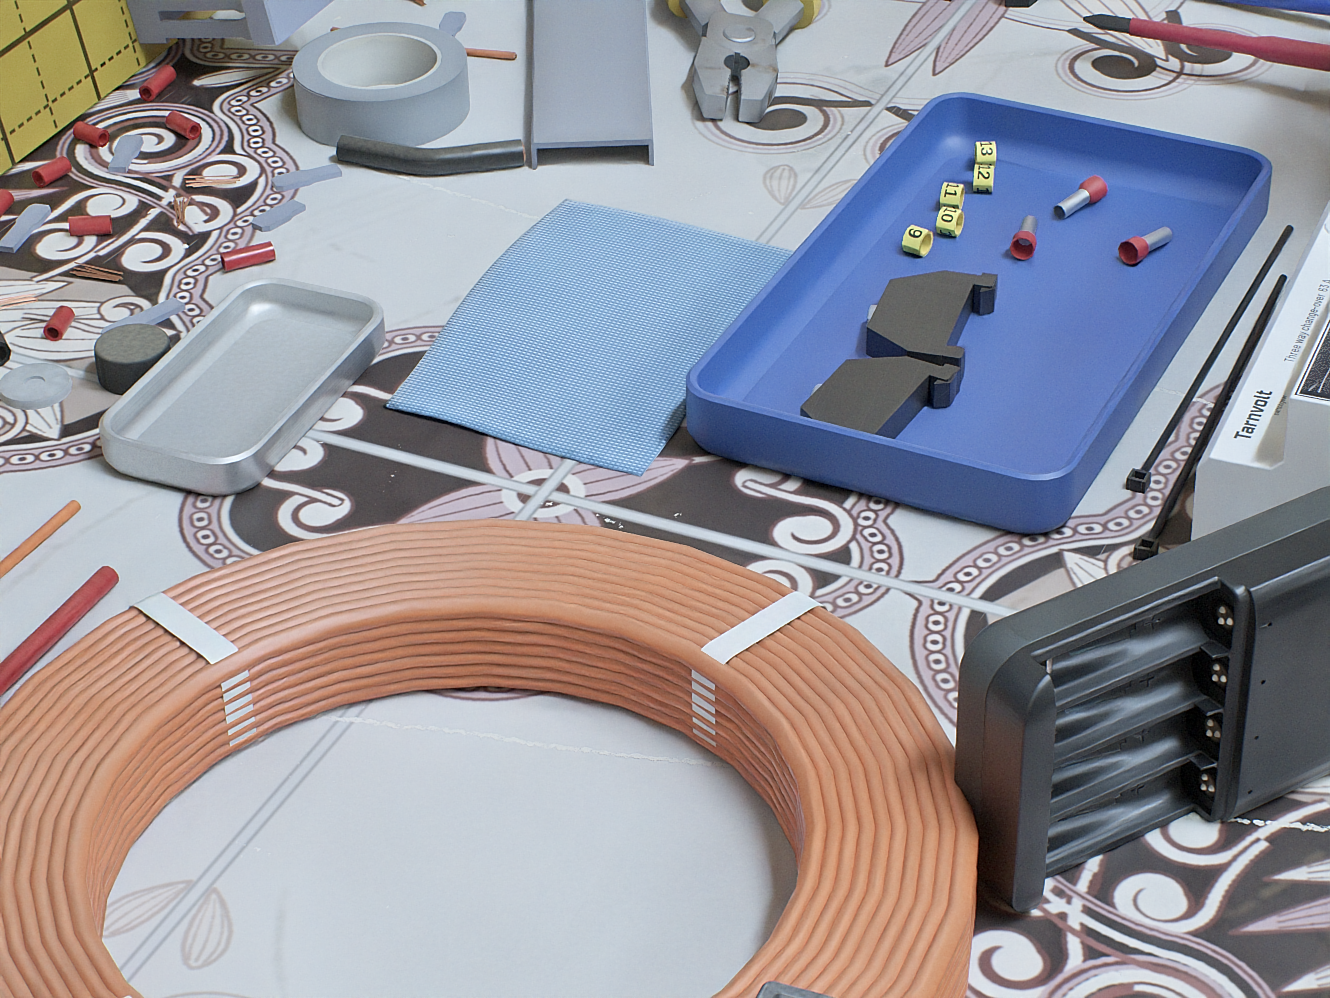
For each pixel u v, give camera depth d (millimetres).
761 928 680
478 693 752
